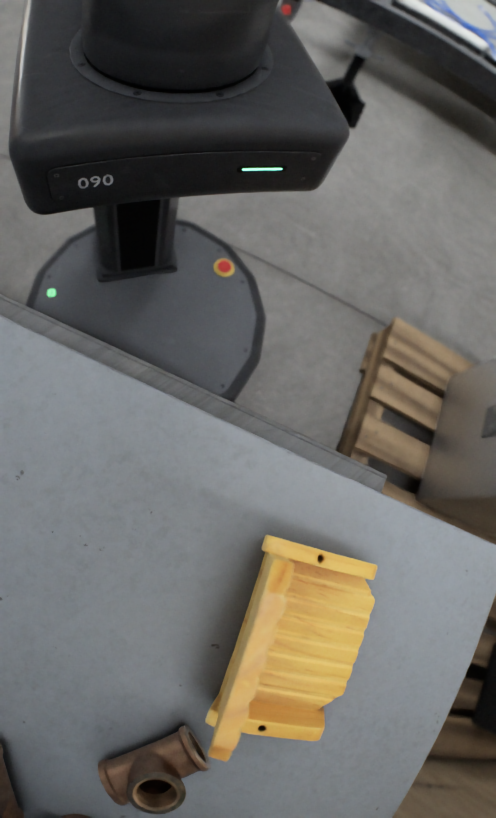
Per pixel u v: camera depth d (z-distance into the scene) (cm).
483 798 72.1
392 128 158.3
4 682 19.2
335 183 143.2
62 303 90.0
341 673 22.2
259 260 129.8
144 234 80.3
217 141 27.1
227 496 23.9
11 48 131.9
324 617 22.7
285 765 21.0
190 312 95.2
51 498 22.0
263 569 22.1
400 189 149.7
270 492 24.4
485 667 117.8
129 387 24.0
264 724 18.4
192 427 24.2
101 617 21.2
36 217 118.7
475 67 106.0
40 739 18.8
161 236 82.6
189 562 22.7
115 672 20.7
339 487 25.2
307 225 136.3
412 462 109.7
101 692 20.2
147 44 21.3
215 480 23.9
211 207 130.6
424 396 114.5
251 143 27.9
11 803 15.9
